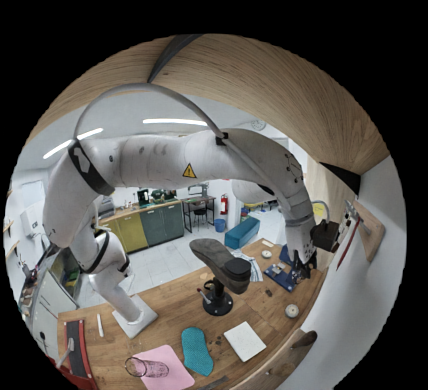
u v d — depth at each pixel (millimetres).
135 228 2154
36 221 555
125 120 1015
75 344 172
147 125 1460
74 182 67
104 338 306
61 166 52
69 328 230
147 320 444
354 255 189
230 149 105
